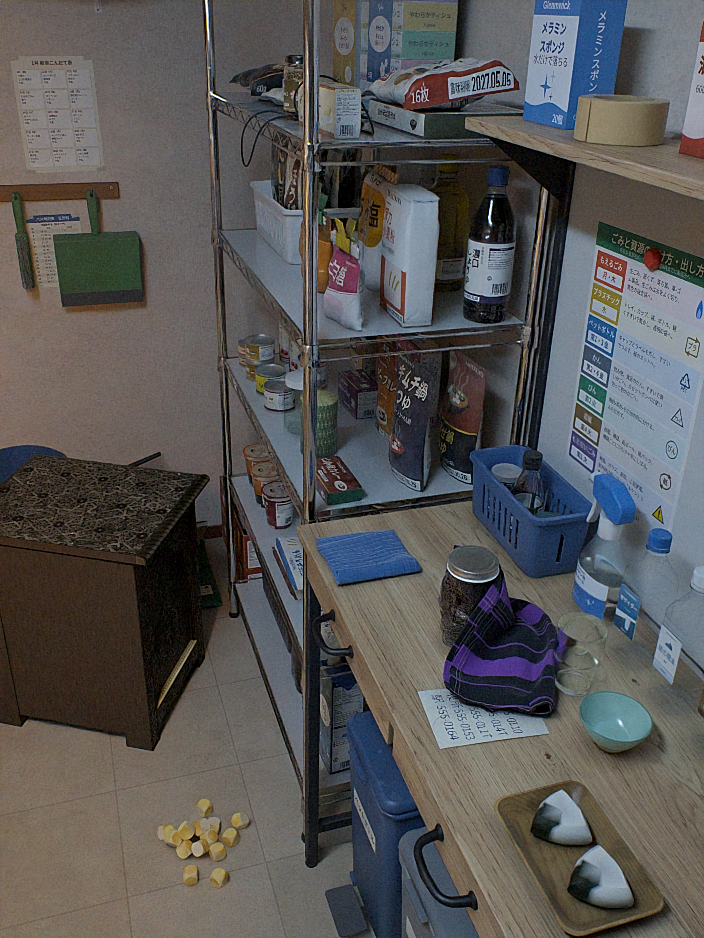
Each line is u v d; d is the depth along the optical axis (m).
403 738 1.134
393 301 1.598
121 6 2.357
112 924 1.840
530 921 0.906
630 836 1.003
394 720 1.162
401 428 1.721
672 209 1.201
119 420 2.875
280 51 2.527
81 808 2.102
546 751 1.115
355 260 1.505
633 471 1.359
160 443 2.955
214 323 2.827
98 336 2.732
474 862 0.967
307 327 1.465
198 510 3.114
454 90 1.405
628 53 1.286
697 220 1.156
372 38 1.812
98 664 2.174
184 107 2.516
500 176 1.510
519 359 1.641
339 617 1.373
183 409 2.926
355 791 1.774
